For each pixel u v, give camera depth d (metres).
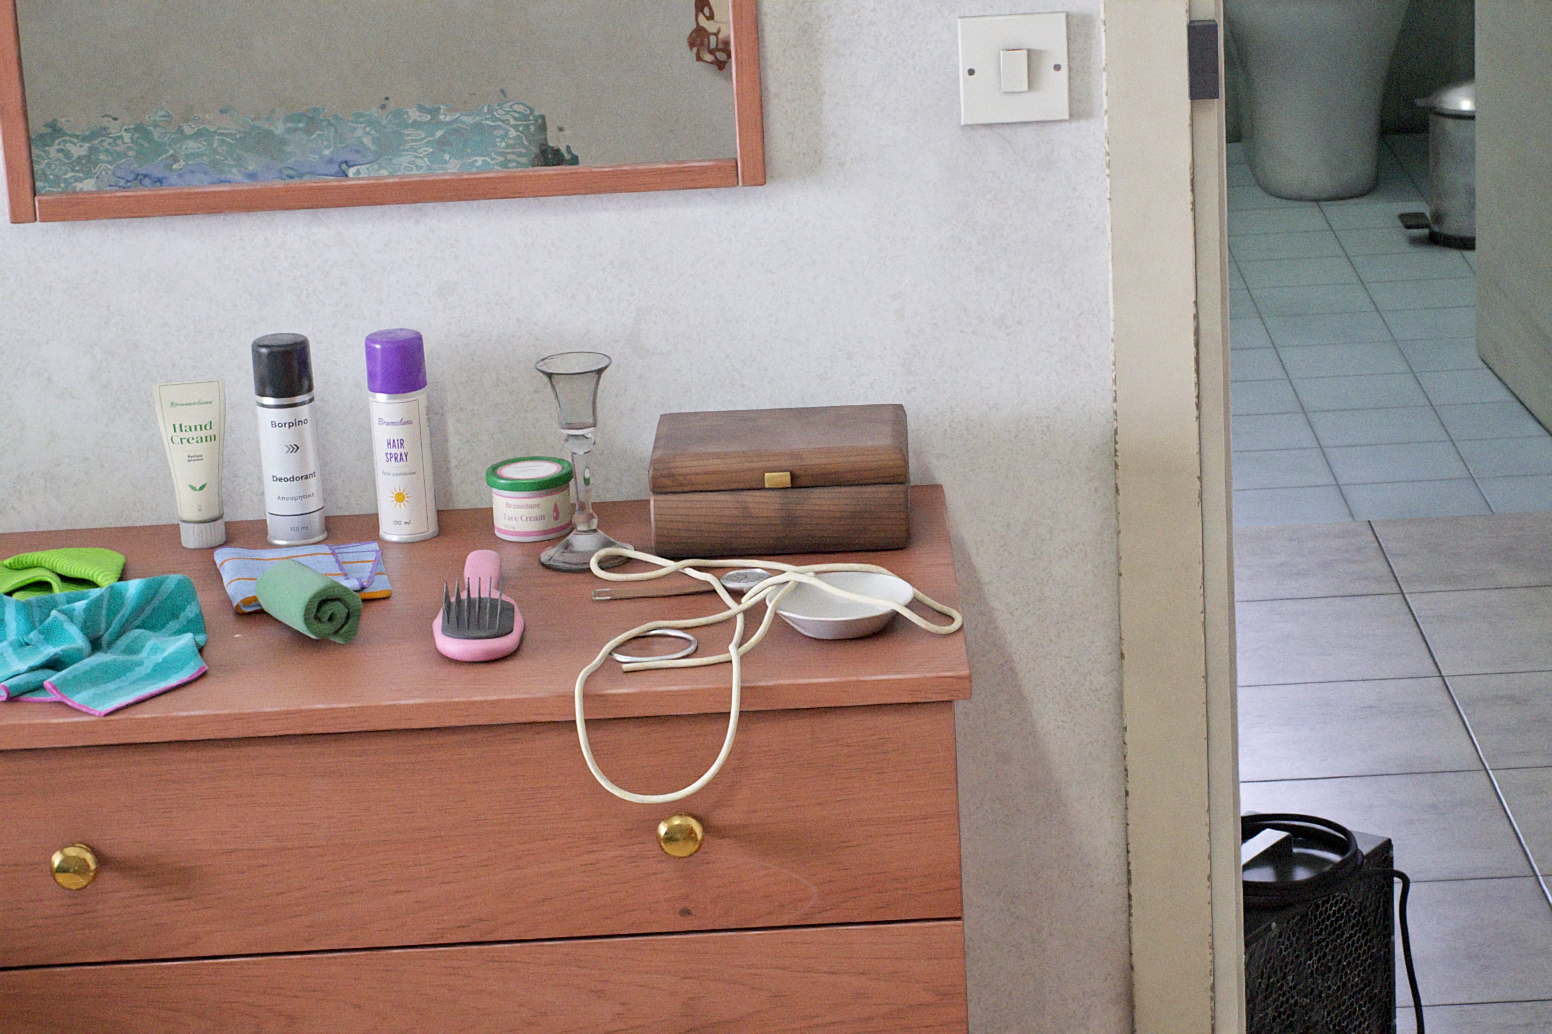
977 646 3.559
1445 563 6.007
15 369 3.477
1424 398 6.813
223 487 3.509
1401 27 8.081
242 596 3.267
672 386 3.489
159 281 3.457
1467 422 6.671
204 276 3.457
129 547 3.453
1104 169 3.442
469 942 3.140
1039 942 3.636
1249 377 6.982
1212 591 3.548
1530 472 6.402
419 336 3.397
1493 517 6.199
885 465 3.317
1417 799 5.148
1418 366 6.995
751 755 3.092
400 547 3.416
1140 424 3.492
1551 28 6.367
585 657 3.135
